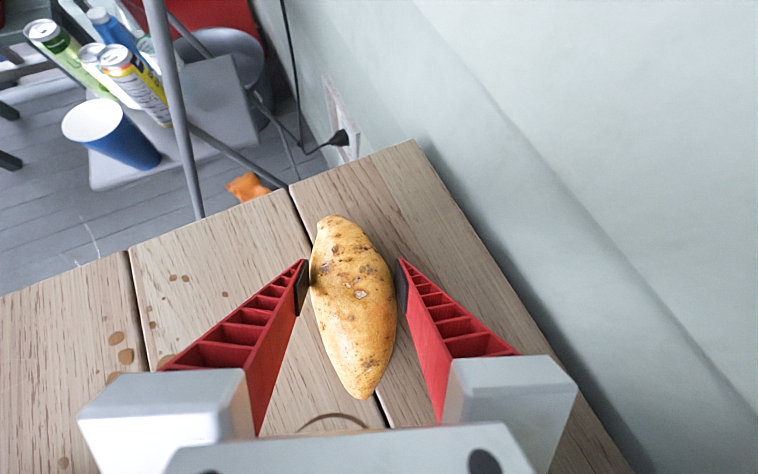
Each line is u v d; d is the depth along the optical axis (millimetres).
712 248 93
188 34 621
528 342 175
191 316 172
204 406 55
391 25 229
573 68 110
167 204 1005
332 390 161
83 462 144
